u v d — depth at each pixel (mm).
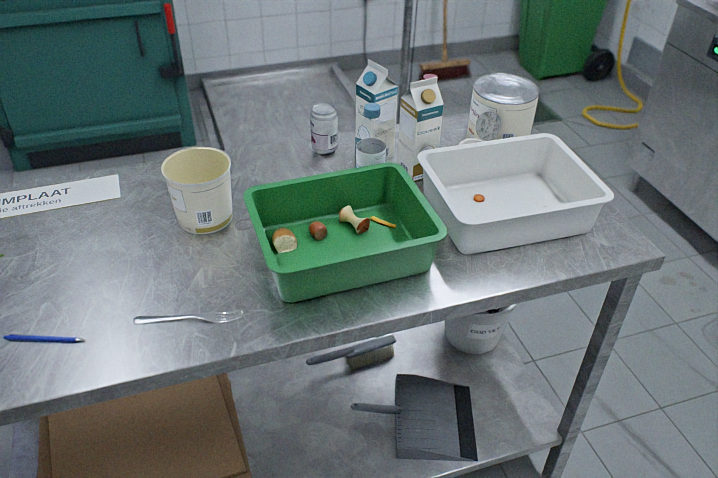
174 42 2842
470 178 1498
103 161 3181
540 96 3801
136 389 1082
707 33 2441
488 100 1520
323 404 1837
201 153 1370
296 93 3675
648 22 3646
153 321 1160
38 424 1770
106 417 1714
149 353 1108
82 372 1075
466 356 1982
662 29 3556
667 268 2654
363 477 1668
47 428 1698
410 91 1407
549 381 2202
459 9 3993
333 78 3831
